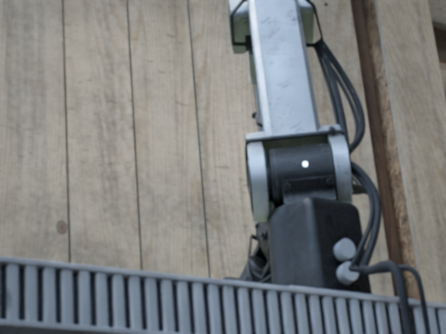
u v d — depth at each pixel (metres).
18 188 2.046
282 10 1.216
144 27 2.307
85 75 2.201
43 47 2.188
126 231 2.100
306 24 1.281
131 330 0.805
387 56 2.532
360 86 2.484
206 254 2.151
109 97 2.204
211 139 2.263
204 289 0.854
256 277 1.387
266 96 1.130
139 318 0.813
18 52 2.161
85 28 2.246
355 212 1.029
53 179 2.082
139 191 2.146
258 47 1.181
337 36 2.516
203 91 2.303
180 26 2.346
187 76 2.301
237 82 2.348
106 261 2.059
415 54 2.574
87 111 2.170
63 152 2.113
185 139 2.237
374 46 2.579
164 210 2.152
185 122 2.254
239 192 2.239
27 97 2.129
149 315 0.819
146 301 0.824
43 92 2.148
